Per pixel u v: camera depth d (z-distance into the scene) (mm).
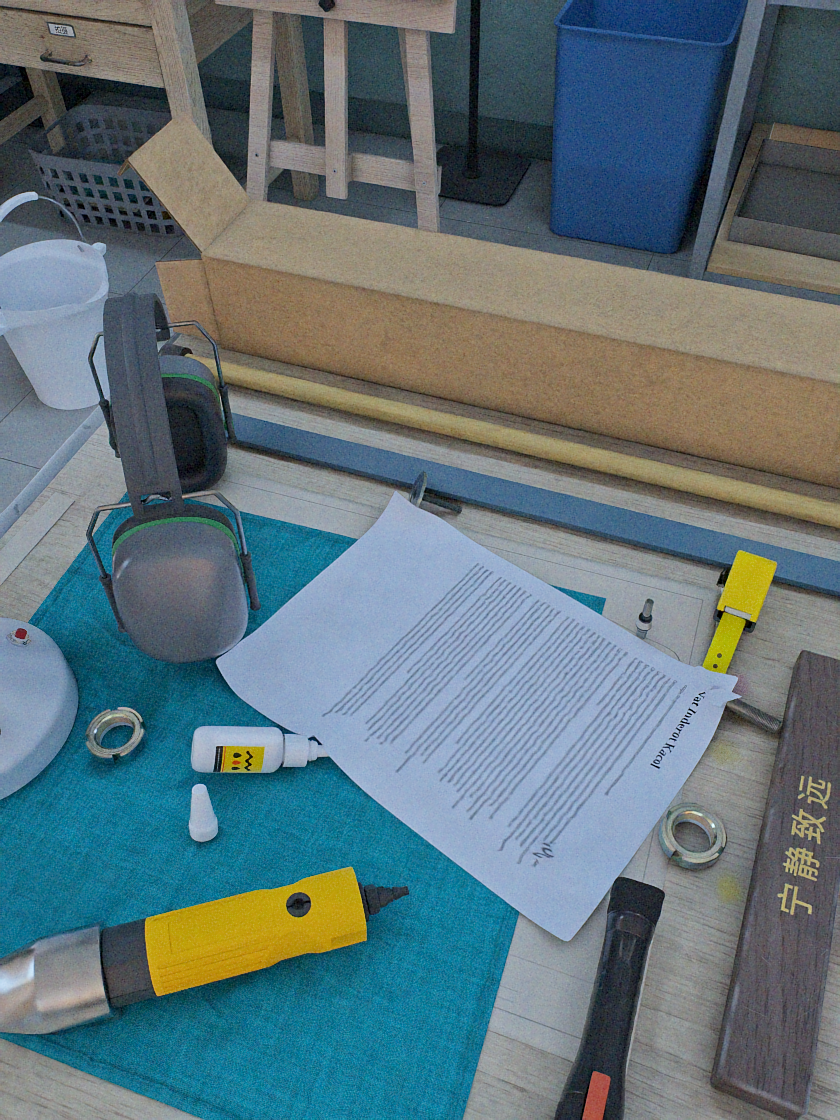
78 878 566
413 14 1778
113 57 2009
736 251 2095
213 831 573
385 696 643
